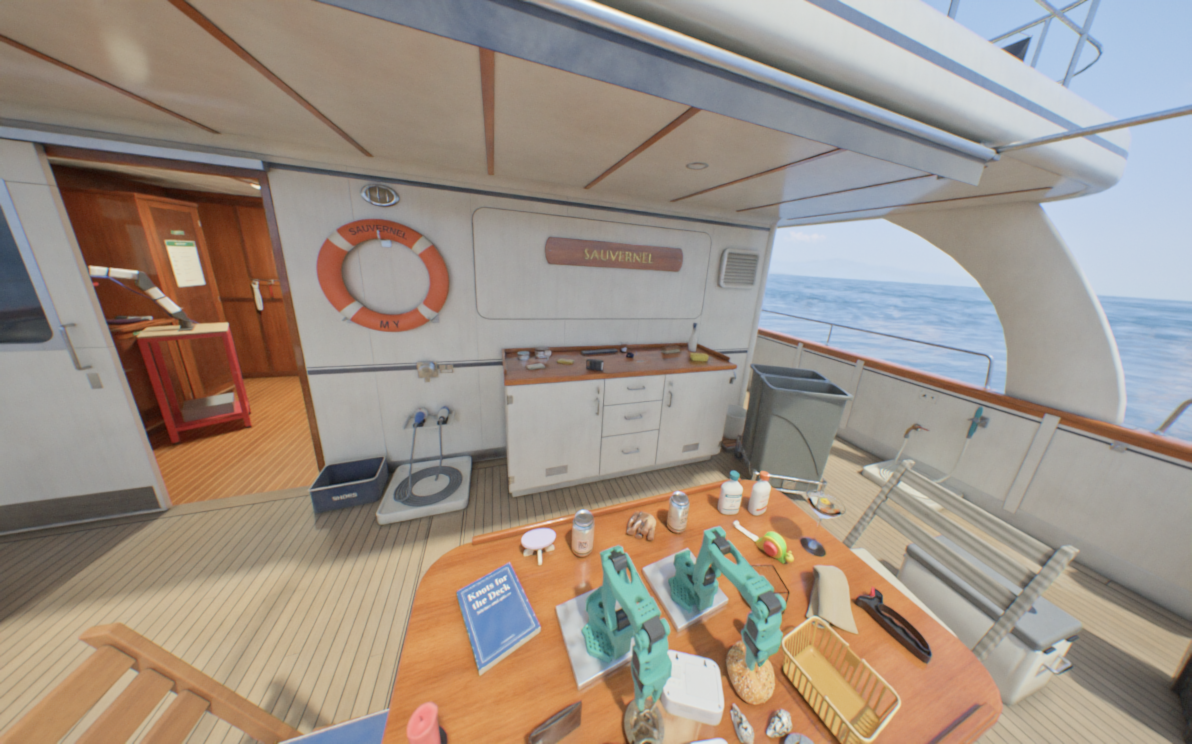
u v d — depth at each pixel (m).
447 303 2.120
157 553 1.612
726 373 2.416
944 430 2.477
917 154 0.946
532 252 2.216
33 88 1.176
